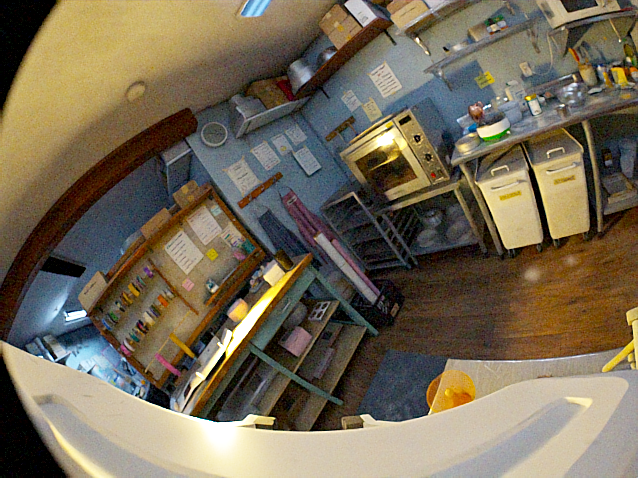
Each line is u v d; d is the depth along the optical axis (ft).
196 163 4.830
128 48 1.083
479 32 3.135
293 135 7.124
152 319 2.953
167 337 3.343
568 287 3.371
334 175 8.213
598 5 1.180
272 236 5.801
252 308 4.071
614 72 2.014
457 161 3.985
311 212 7.063
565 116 2.555
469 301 4.867
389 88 5.803
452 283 5.674
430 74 5.081
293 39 4.677
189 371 3.378
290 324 5.095
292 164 6.914
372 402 4.015
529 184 3.679
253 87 5.273
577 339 2.538
